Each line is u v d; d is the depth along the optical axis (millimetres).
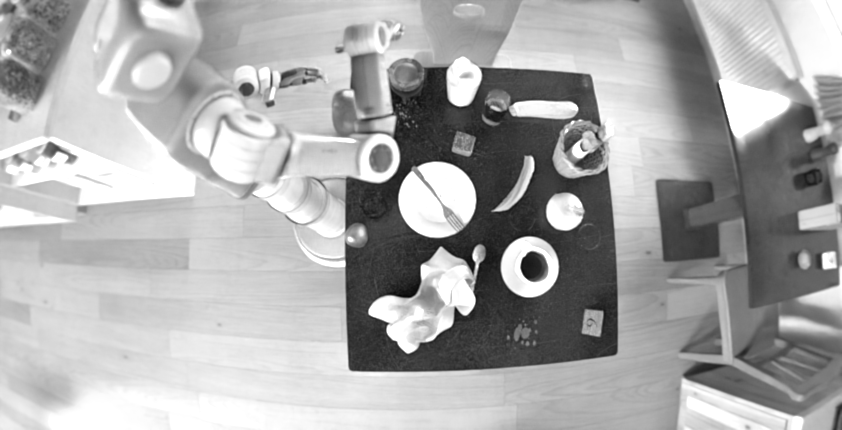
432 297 882
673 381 1570
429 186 895
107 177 1309
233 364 1574
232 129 428
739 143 959
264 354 1584
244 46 1803
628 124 1750
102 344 1562
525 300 891
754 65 1345
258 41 1806
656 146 1736
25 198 1153
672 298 1629
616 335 879
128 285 1614
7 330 1532
